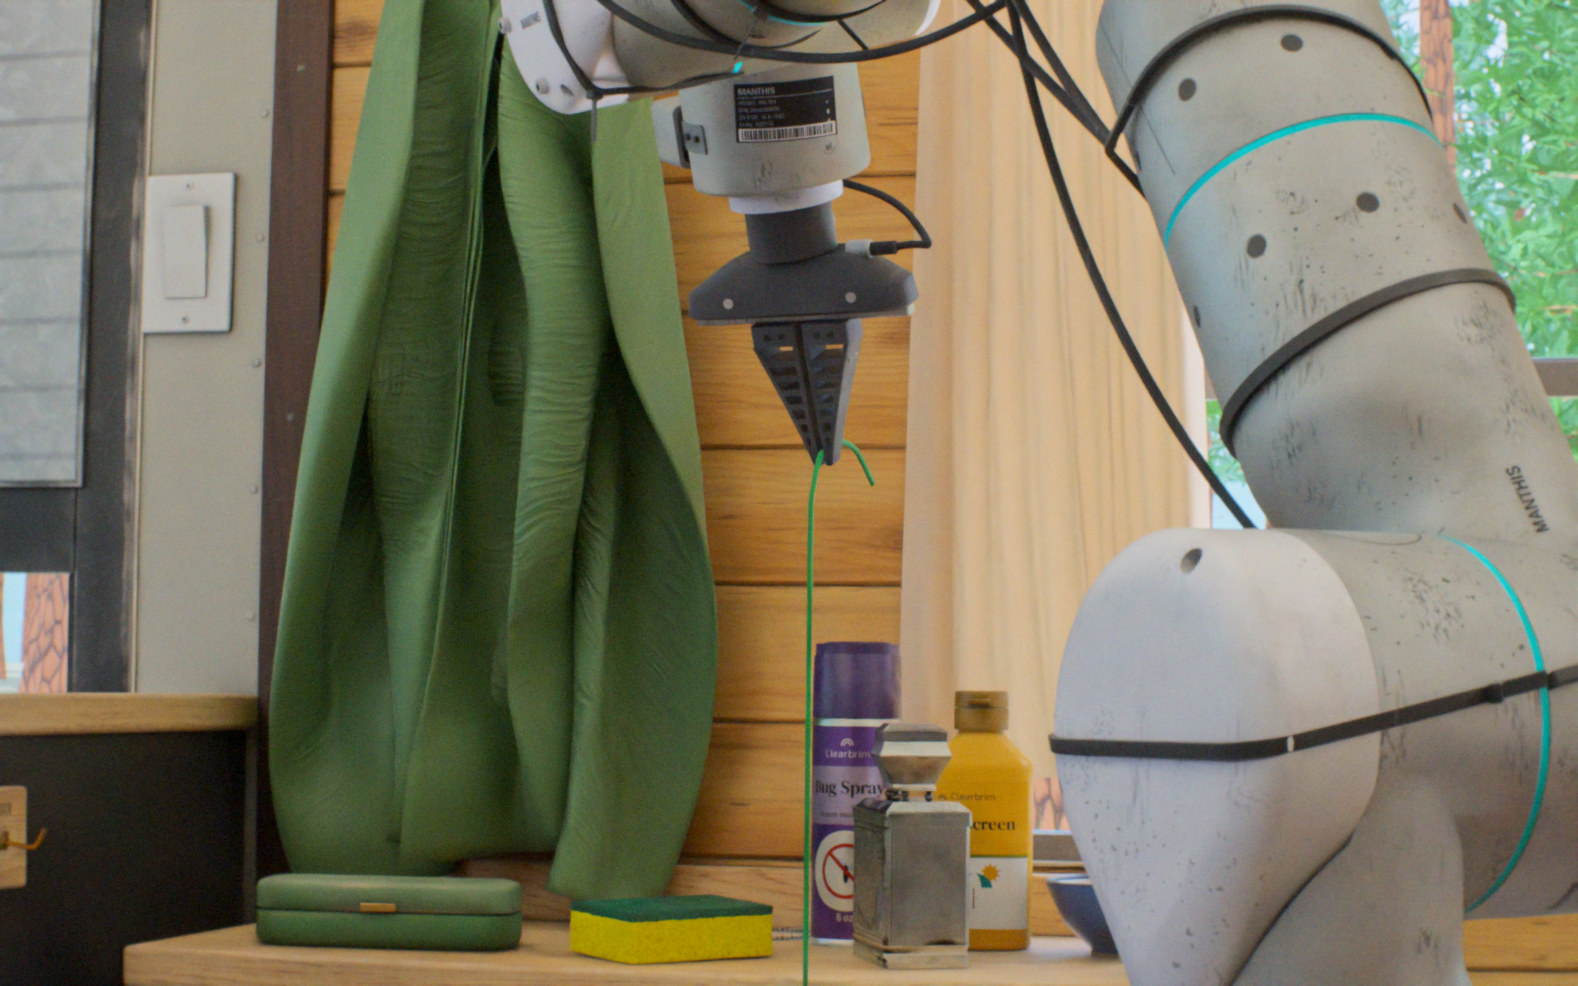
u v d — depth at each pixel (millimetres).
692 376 2014
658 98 2033
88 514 2135
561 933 1897
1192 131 999
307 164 2085
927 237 1604
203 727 1977
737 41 1328
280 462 2074
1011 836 1807
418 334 1970
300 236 2082
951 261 1946
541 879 1997
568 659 1943
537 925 1955
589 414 1901
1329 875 824
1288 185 969
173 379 2104
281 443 2075
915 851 1695
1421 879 827
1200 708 831
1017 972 1674
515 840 1955
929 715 1925
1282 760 808
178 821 1958
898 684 1846
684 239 2022
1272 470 956
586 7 1383
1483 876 860
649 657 1970
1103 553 1916
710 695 1943
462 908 1758
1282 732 808
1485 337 940
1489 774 841
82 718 1803
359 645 2008
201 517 2092
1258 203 972
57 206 2152
